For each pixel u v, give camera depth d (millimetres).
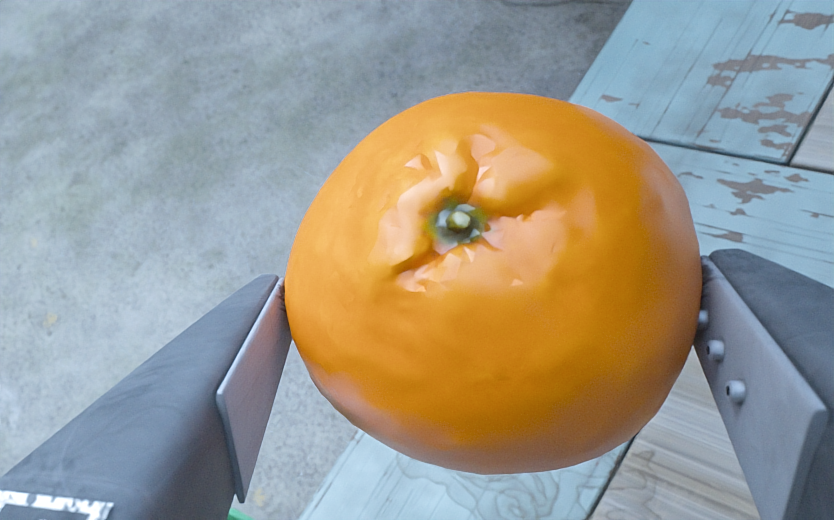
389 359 98
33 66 1631
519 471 103
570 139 89
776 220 317
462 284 88
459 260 88
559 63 1048
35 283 1289
